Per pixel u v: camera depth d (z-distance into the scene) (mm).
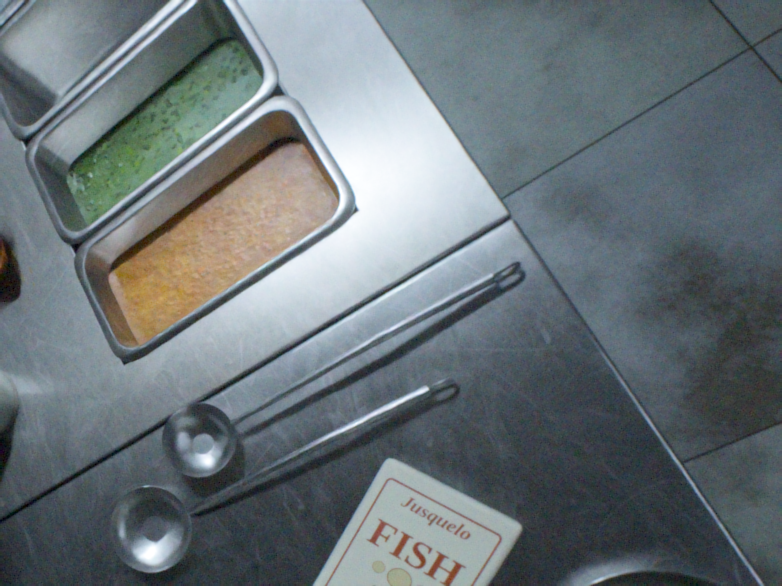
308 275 752
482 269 671
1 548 936
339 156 743
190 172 826
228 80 881
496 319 663
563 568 627
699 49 1269
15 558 924
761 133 1221
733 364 1223
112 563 852
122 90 909
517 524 615
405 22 1522
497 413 659
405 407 680
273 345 767
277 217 823
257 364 776
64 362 902
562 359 635
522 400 649
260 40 790
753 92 1229
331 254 742
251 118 790
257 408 743
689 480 587
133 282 914
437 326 688
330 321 740
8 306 951
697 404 1245
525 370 649
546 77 1385
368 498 675
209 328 805
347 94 742
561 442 632
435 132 697
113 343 864
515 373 653
